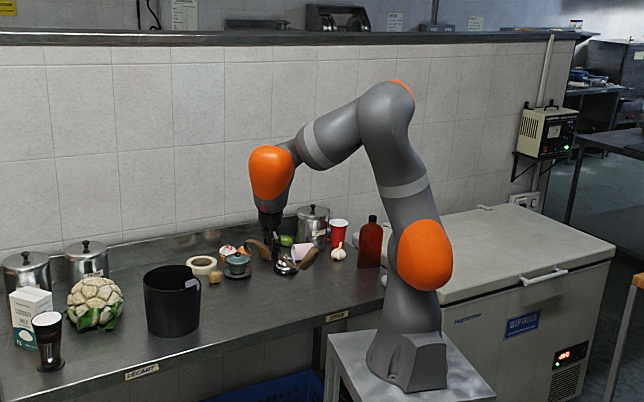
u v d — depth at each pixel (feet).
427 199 5.289
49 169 6.818
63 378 5.570
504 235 9.242
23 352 5.904
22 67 6.372
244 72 7.644
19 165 6.650
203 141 7.651
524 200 11.109
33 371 5.645
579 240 9.234
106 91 6.864
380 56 8.642
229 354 8.925
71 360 5.818
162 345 6.101
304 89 8.169
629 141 14.818
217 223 8.127
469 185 10.455
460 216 9.880
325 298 7.139
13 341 6.063
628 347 11.870
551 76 10.642
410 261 5.301
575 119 10.547
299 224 8.233
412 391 5.636
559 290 8.749
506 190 10.998
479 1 21.647
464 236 9.115
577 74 24.417
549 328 8.924
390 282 5.839
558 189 20.718
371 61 8.589
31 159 6.692
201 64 7.326
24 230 6.891
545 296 8.617
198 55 7.273
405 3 20.040
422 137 9.546
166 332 6.191
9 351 5.911
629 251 14.400
